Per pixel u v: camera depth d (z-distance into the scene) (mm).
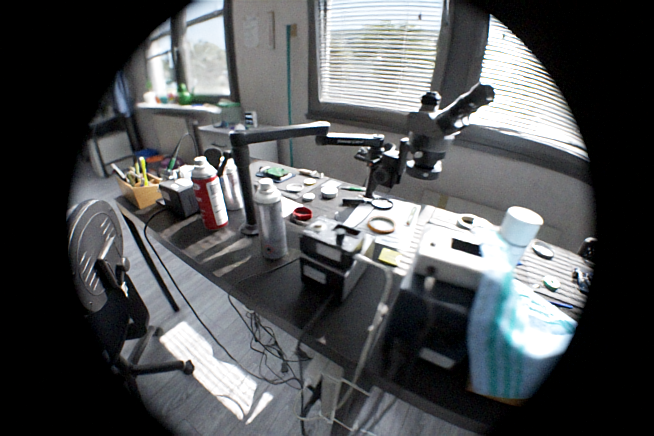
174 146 2516
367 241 525
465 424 321
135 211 750
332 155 1625
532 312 454
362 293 512
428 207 860
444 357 347
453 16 902
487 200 1236
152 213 744
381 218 771
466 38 928
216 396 901
